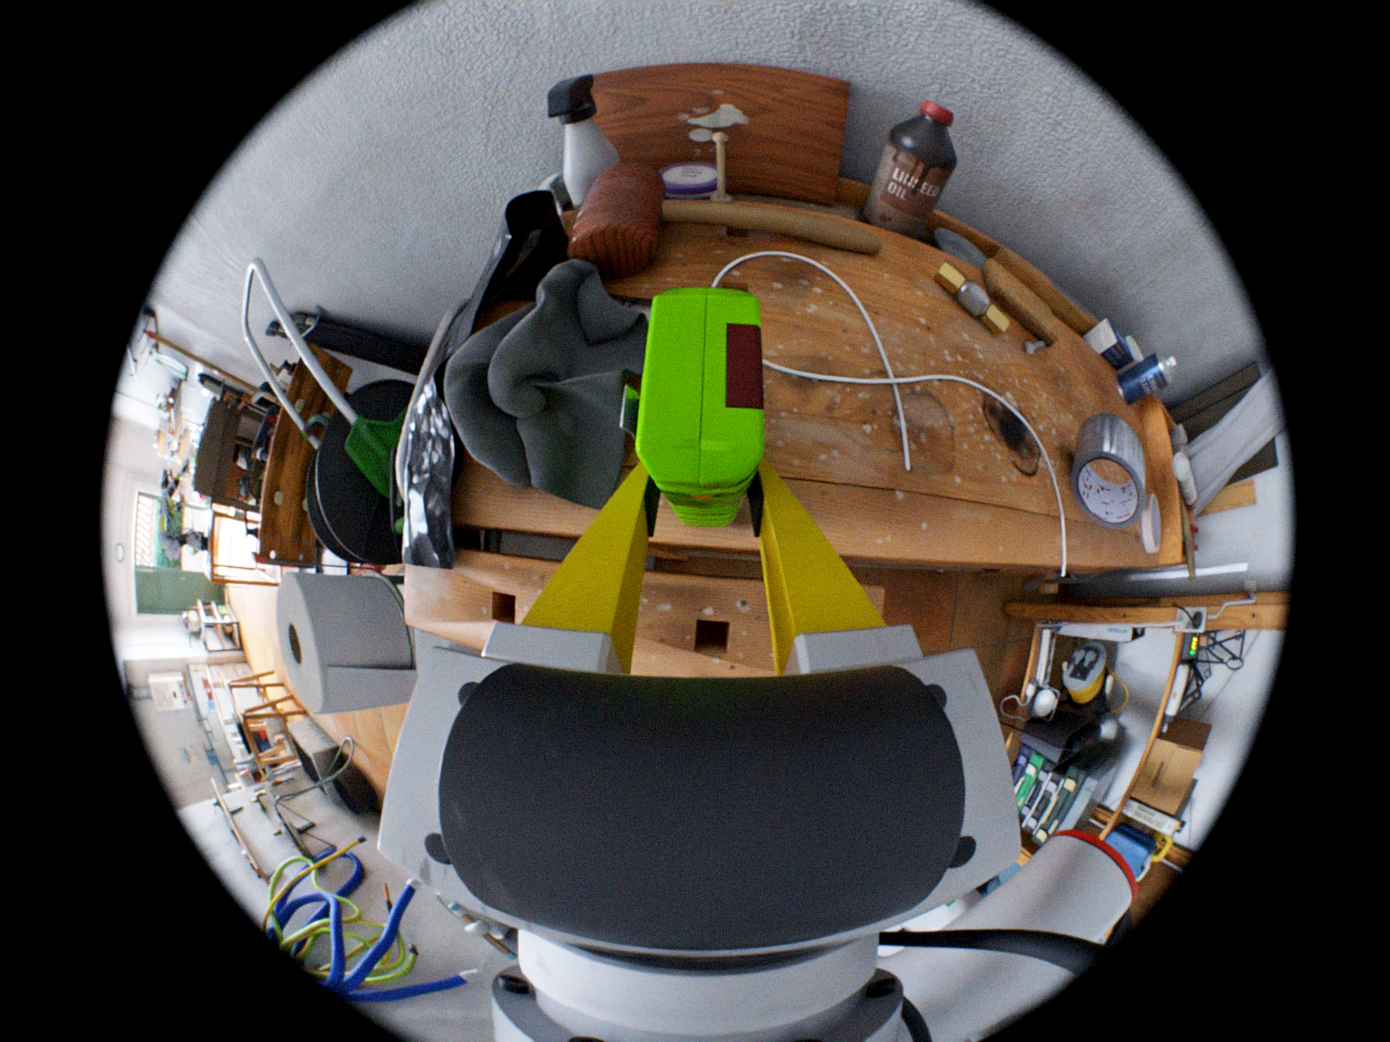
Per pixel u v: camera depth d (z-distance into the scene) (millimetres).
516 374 188
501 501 242
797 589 95
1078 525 221
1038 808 460
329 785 751
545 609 89
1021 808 554
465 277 521
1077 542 219
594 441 234
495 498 242
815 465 236
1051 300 269
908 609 1047
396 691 423
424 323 644
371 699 361
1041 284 253
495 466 214
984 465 232
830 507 233
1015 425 234
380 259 354
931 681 54
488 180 283
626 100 174
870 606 89
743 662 224
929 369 242
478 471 245
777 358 246
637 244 213
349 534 456
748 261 258
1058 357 242
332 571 1132
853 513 232
